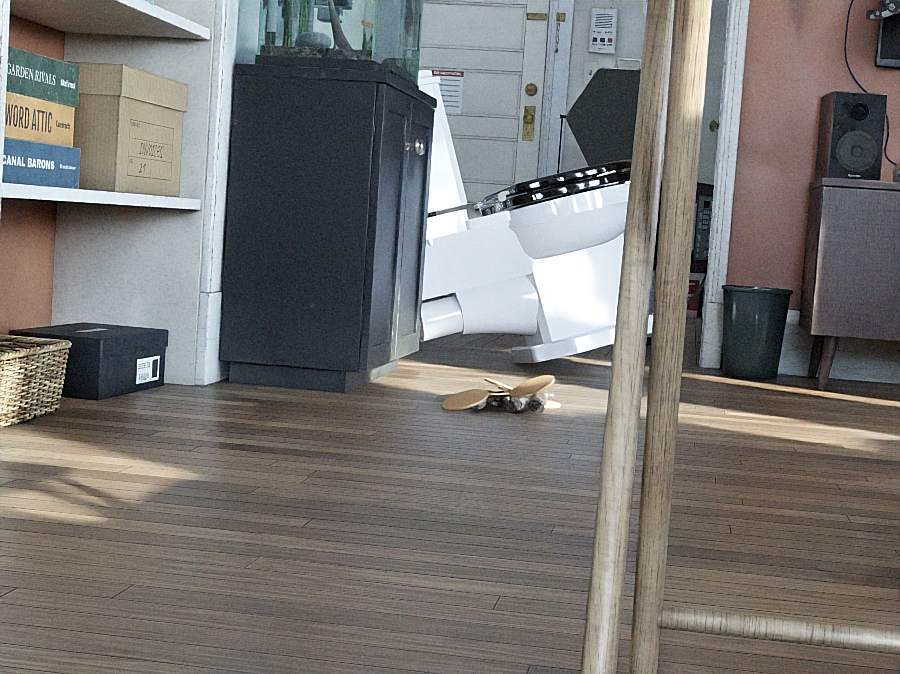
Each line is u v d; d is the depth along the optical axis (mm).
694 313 7277
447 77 7541
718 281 4429
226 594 1454
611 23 7341
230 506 1886
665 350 979
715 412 3301
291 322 3182
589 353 4693
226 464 2195
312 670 1230
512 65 7472
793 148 4386
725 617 1093
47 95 2378
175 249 3126
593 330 4030
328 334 3170
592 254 4068
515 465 2370
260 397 3013
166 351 3145
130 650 1251
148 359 3008
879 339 3948
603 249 4080
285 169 3162
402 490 2081
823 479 2444
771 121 4392
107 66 2718
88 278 3163
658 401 1001
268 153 3165
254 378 3221
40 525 1703
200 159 3104
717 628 1093
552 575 1629
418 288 3701
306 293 3172
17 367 2380
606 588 912
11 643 1248
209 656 1249
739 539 1899
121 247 3146
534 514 1972
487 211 4121
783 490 2305
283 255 3175
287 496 1979
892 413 3534
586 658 900
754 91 4394
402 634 1356
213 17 3082
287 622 1370
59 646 1249
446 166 3788
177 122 3033
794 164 4389
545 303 4006
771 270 4420
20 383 2411
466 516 1927
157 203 2859
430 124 3671
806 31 4358
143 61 3111
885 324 3943
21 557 1546
